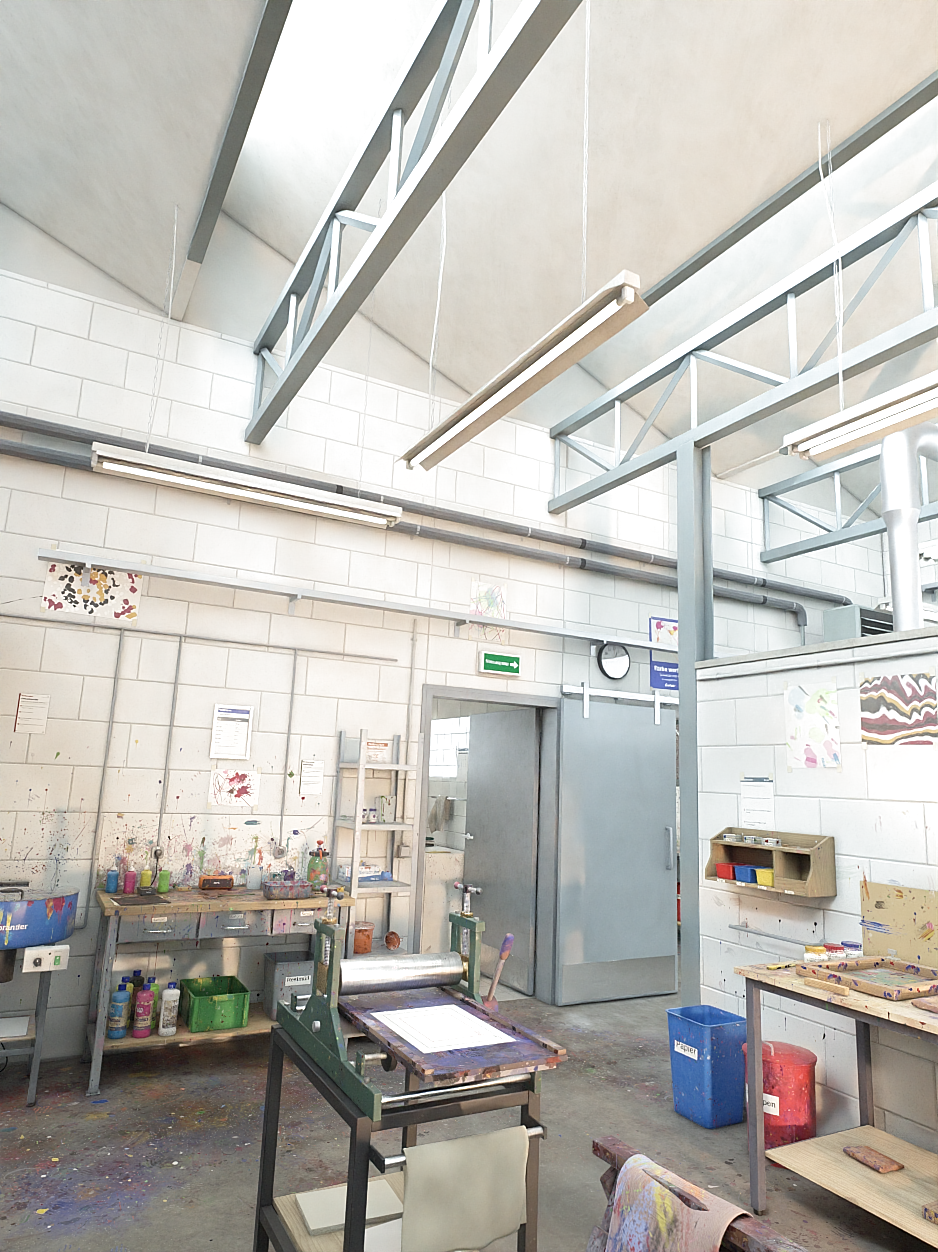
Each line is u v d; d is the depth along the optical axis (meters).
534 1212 2.133
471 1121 3.615
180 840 4.575
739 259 5.160
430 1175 1.909
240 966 4.636
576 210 4.259
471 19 2.756
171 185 3.970
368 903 5.058
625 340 6.150
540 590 6.061
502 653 5.754
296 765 4.967
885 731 3.477
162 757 4.600
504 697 5.752
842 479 7.965
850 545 7.970
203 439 4.988
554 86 3.715
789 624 7.360
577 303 4.829
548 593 6.093
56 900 3.729
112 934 3.861
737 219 3.958
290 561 5.143
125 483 4.725
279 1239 2.335
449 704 7.701
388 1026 2.168
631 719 6.191
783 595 7.379
